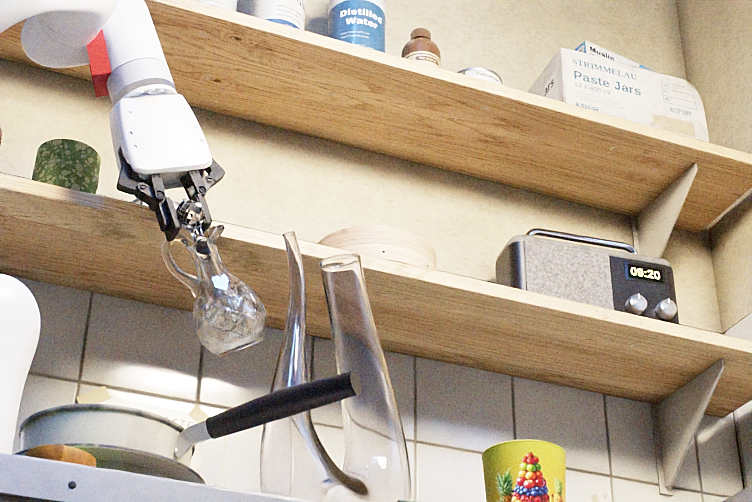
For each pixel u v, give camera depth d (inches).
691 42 93.38
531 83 86.83
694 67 92.30
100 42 60.26
